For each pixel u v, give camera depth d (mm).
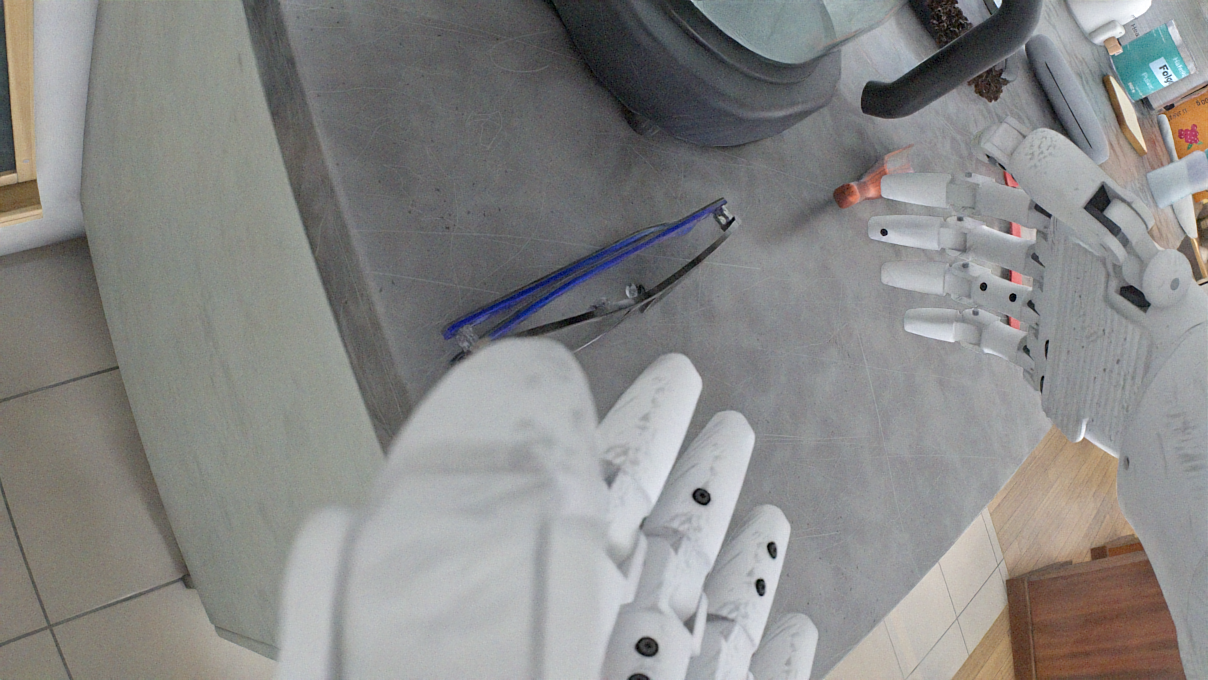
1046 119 738
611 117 336
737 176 375
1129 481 178
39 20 540
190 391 512
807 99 361
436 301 259
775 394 343
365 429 276
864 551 348
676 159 352
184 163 394
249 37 286
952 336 327
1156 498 161
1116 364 216
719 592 139
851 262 411
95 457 898
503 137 297
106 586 854
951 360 447
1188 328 189
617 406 131
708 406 317
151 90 433
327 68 259
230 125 320
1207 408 153
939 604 1863
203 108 348
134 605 868
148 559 901
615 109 339
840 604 328
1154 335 198
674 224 303
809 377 360
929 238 322
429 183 271
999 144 234
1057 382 256
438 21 295
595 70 327
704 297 335
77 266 952
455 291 264
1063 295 246
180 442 605
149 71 430
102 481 895
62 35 575
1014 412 482
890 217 332
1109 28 1034
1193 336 171
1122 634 1764
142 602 877
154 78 422
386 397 256
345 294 261
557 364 59
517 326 275
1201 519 140
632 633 113
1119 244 194
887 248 439
